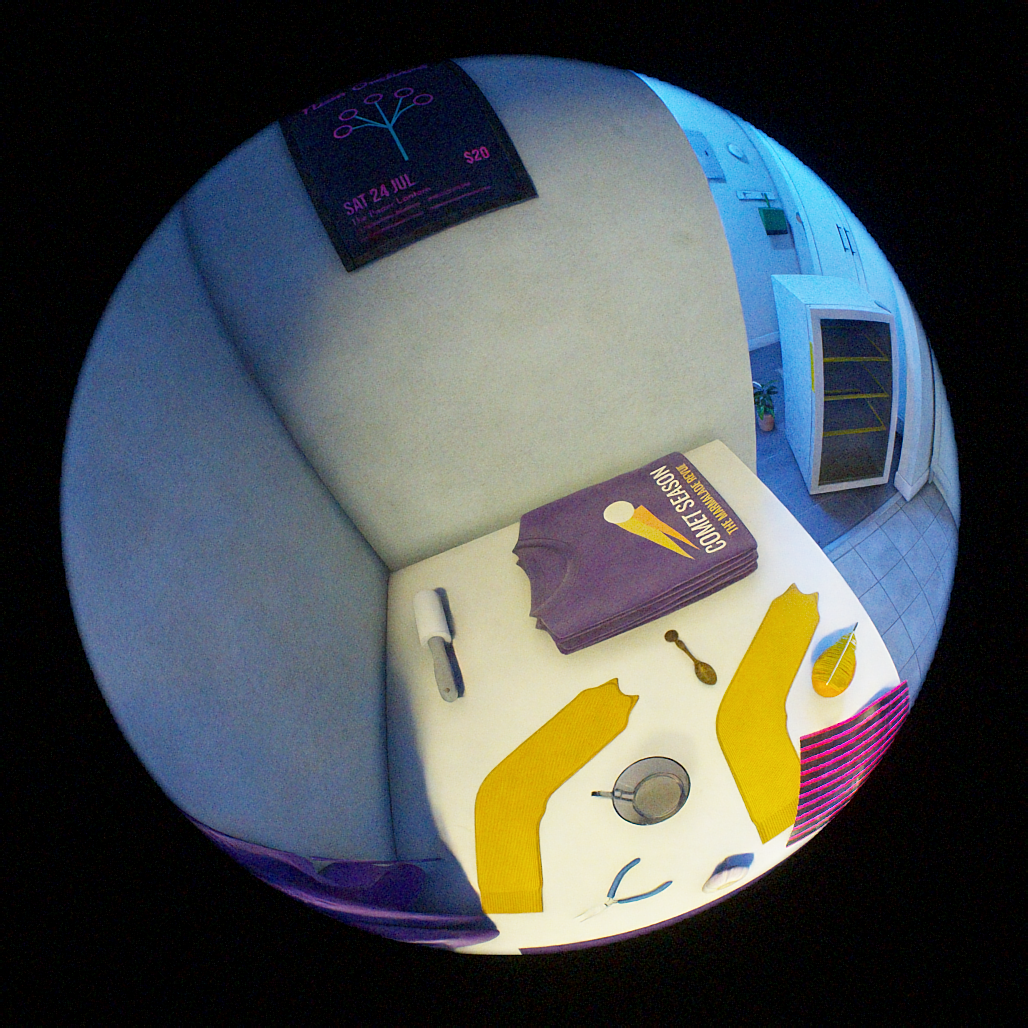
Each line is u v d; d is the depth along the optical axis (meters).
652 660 0.563
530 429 0.795
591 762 0.483
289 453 0.689
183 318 0.441
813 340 1.114
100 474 0.251
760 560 0.603
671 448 0.870
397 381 0.699
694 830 0.353
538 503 0.896
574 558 0.683
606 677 0.571
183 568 0.360
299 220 0.497
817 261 1.513
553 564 0.702
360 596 0.755
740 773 0.382
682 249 0.621
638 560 0.632
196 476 0.429
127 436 0.307
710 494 0.663
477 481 0.842
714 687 0.493
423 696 0.652
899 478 1.274
